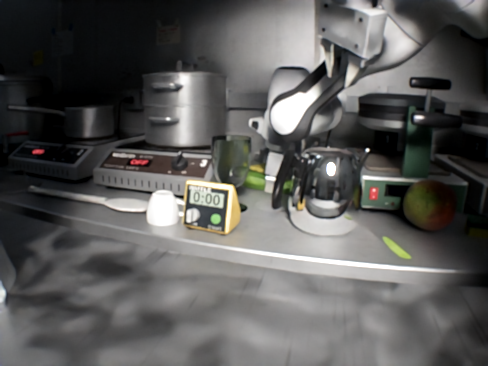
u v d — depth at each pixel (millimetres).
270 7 1155
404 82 1032
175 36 1303
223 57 1252
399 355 242
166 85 838
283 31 1155
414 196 532
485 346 226
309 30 1121
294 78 689
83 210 700
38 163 939
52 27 1527
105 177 843
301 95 584
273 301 345
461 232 541
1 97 1095
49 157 948
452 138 997
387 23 474
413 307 308
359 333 280
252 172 860
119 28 1391
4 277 336
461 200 591
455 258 447
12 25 1632
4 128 1117
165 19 1309
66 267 409
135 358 258
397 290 344
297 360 253
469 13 339
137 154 879
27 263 409
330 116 643
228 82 1262
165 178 782
